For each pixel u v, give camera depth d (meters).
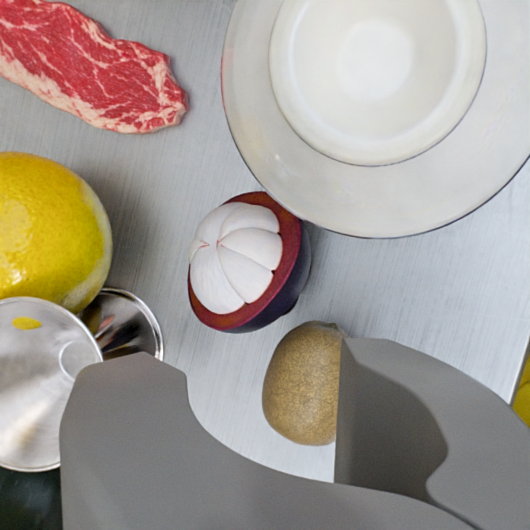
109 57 0.366
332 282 0.360
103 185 0.381
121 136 0.378
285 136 0.258
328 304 0.361
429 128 0.240
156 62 0.361
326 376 0.318
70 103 0.372
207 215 0.339
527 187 0.339
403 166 0.249
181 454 0.141
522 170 0.339
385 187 0.255
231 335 0.372
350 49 0.258
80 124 0.382
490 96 0.244
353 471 0.194
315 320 0.347
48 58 0.372
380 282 0.355
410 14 0.249
